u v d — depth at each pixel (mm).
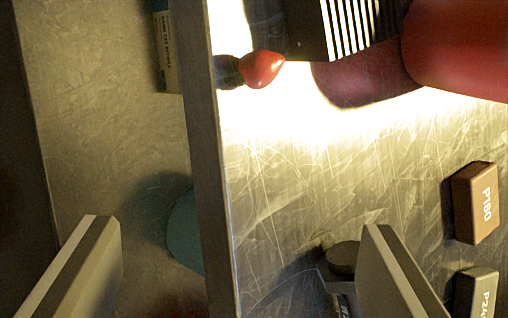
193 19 296
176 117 994
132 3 906
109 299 125
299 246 358
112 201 934
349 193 384
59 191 871
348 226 389
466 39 340
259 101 318
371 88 384
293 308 363
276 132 330
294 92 335
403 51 395
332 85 357
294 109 337
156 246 1005
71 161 877
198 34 295
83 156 889
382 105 395
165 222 1010
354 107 374
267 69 288
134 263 980
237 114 309
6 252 1038
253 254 332
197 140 323
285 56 326
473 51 338
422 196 447
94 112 890
